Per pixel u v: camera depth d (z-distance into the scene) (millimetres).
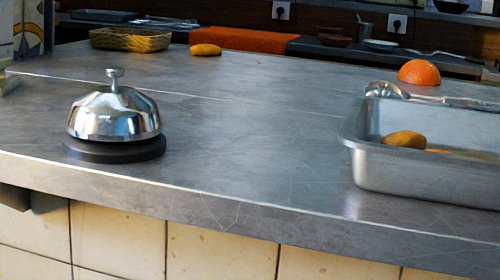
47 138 464
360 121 481
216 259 711
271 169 434
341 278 667
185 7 2752
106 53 916
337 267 665
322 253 666
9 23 787
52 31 900
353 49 2244
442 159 364
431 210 377
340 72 901
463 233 344
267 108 624
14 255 817
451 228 350
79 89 649
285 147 491
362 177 396
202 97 653
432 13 2423
